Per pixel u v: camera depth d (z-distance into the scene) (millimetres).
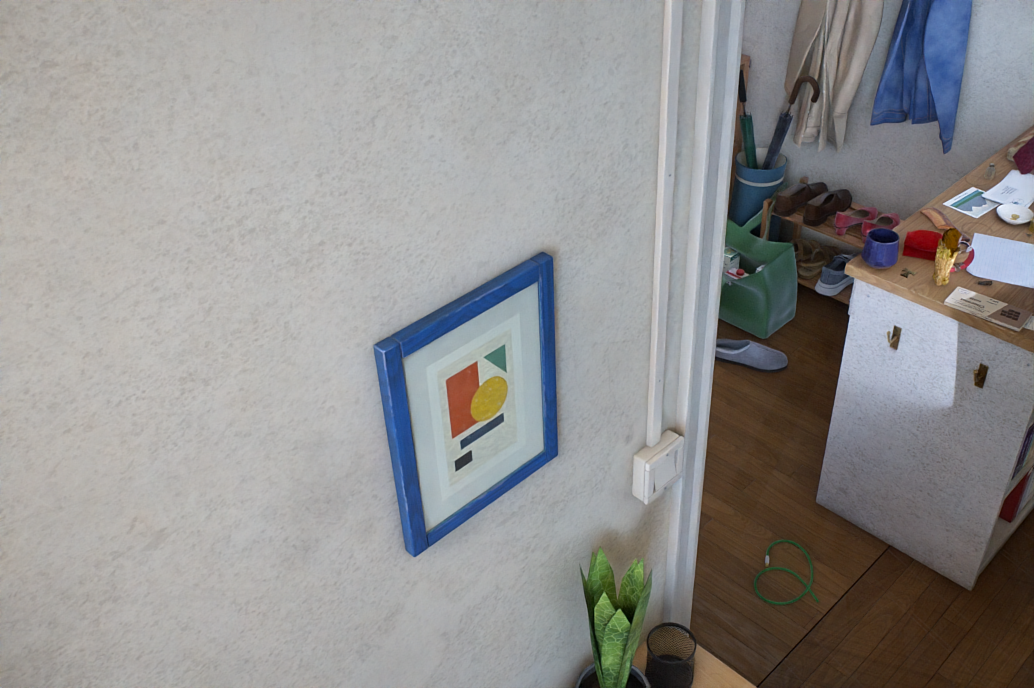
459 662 1368
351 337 979
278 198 852
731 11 1188
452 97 945
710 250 1377
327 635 1140
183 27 731
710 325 1459
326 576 1097
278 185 847
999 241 2603
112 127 724
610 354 1322
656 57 1138
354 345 986
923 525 2771
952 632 2644
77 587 865
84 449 816
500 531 1307
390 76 884
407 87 902
